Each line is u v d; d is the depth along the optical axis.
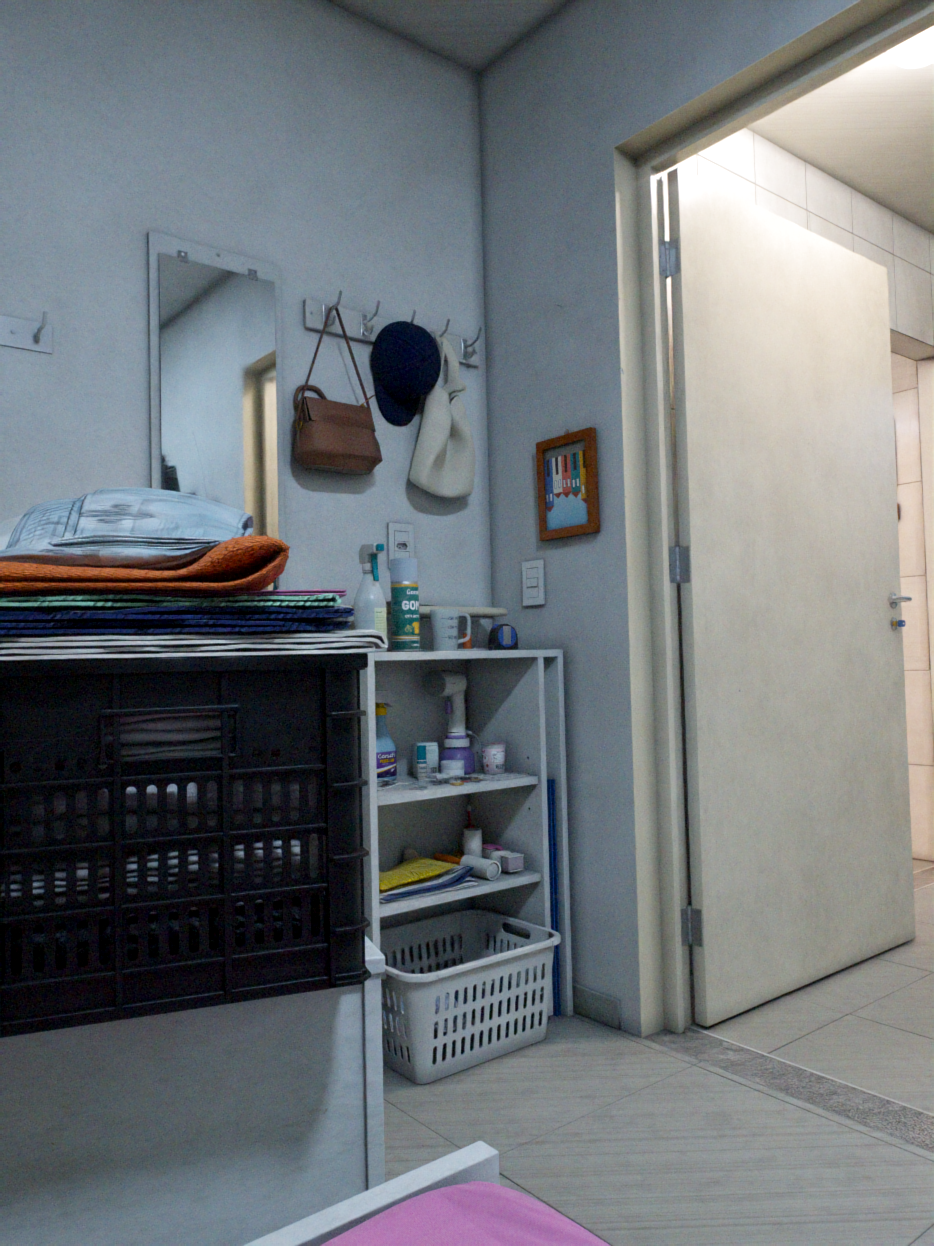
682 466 2.283
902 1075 1.960
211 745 0.862
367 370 2.396
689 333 2.297
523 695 2.357
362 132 2.420
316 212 2.322
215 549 0.855
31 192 1.902
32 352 1.889
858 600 2.743
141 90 2.056
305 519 2.263
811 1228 1.448
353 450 2.239
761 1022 2.257
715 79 2.036
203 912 0.826
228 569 0.861
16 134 1.889
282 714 0.858
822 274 2.701
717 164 2.886
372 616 2.063
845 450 2.736
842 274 2.772
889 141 3.091
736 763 2.336
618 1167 1.634
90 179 1.978
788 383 2.563
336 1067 0.938
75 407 1.937
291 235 2.275
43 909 0.781
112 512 1.020
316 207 2.323
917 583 3.963
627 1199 1.537
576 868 2.355
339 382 2.341
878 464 2.854
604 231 2.292
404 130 2.506
